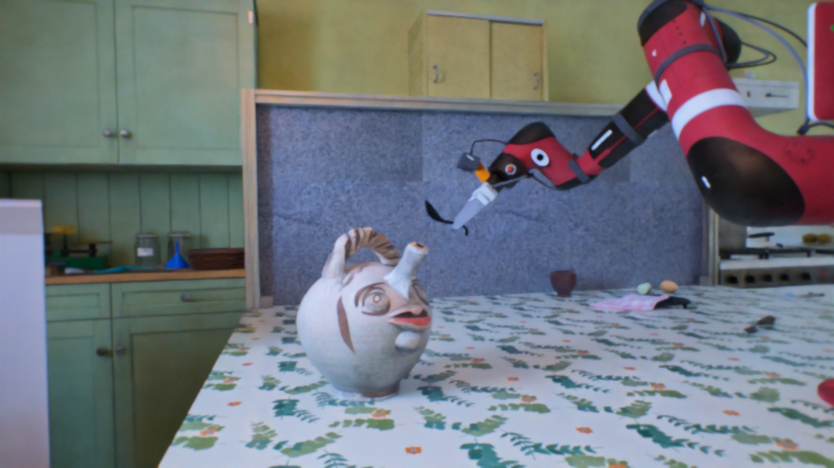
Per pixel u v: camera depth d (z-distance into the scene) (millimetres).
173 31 2022
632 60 2862
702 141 792
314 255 1689
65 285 1822
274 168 1654
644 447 604
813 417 687
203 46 2050
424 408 740
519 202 1847
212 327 1945
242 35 2078
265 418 710
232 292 1966
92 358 1855
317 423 690
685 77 853
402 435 648
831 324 1266
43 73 1918
